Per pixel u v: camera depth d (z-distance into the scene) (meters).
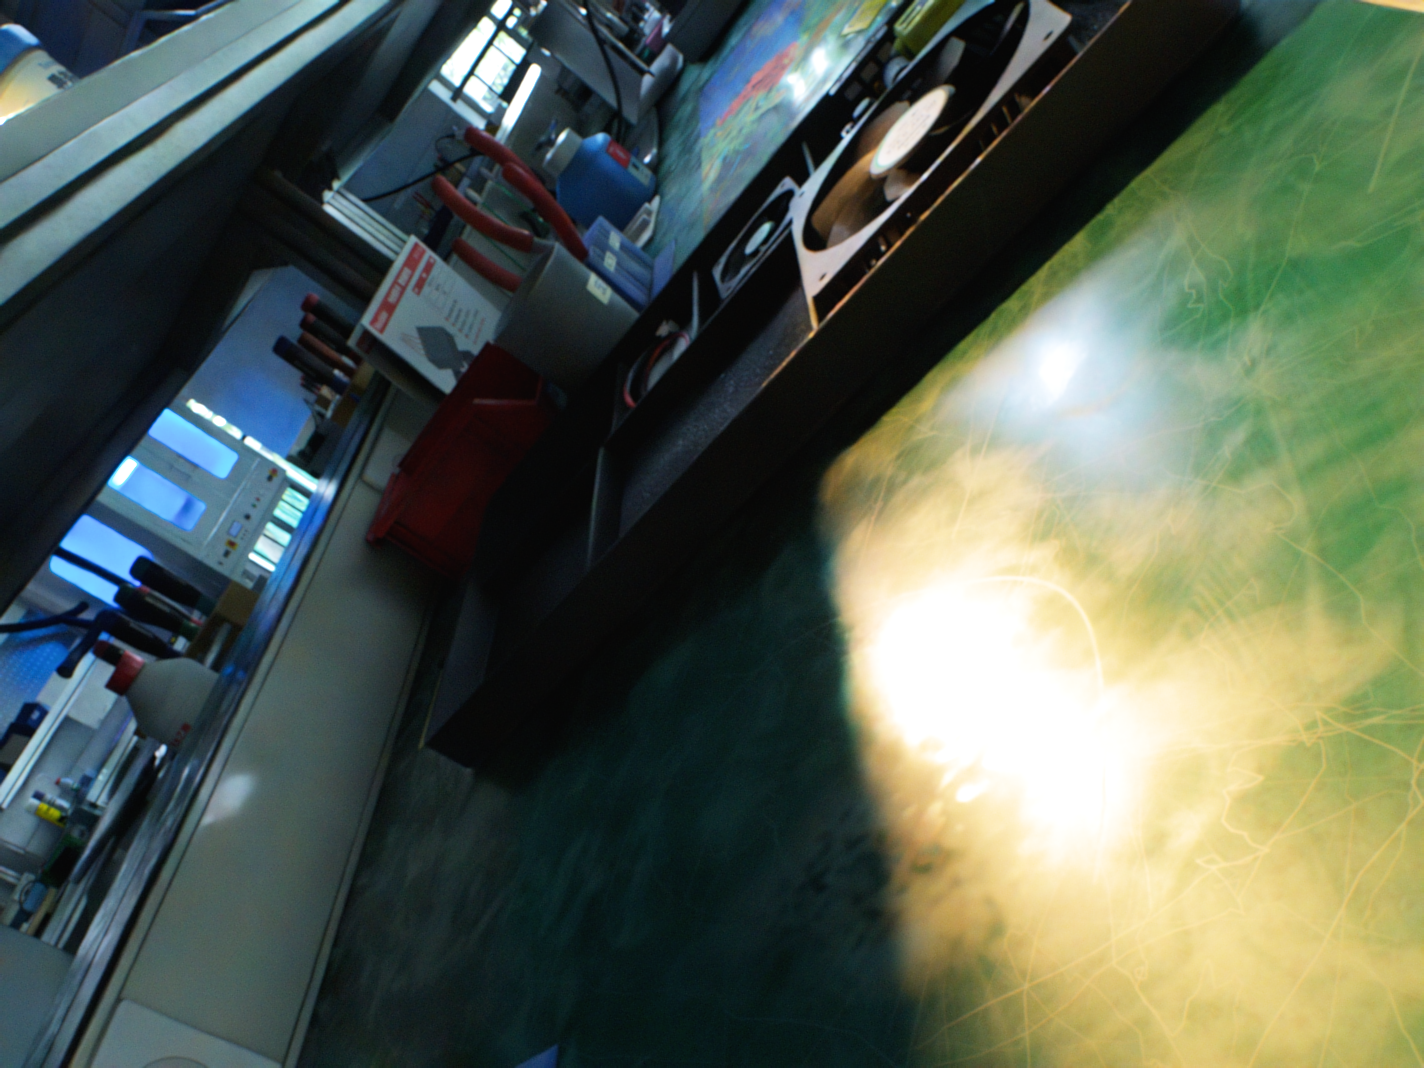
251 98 0.684
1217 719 0.207
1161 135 0.329
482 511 0.780
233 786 0.625
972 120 0.374
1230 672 0.210
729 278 0.568
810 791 0.304
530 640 0.497
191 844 0.586
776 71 0.821
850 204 0.442
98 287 0.788
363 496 0.870
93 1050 0.494
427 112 6.358
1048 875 0.221
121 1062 0.490
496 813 0.500
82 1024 0.503
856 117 0.505
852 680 0.315
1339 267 0.240
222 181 1.012
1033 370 0.321
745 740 0.347
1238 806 0.194
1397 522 0.196
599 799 0.415
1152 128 0.335
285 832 0.629
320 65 0.854
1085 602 0.253
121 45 0.861
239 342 7.374
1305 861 0.178
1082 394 0.295
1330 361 0.228
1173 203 0.305
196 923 0.560
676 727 0.393
